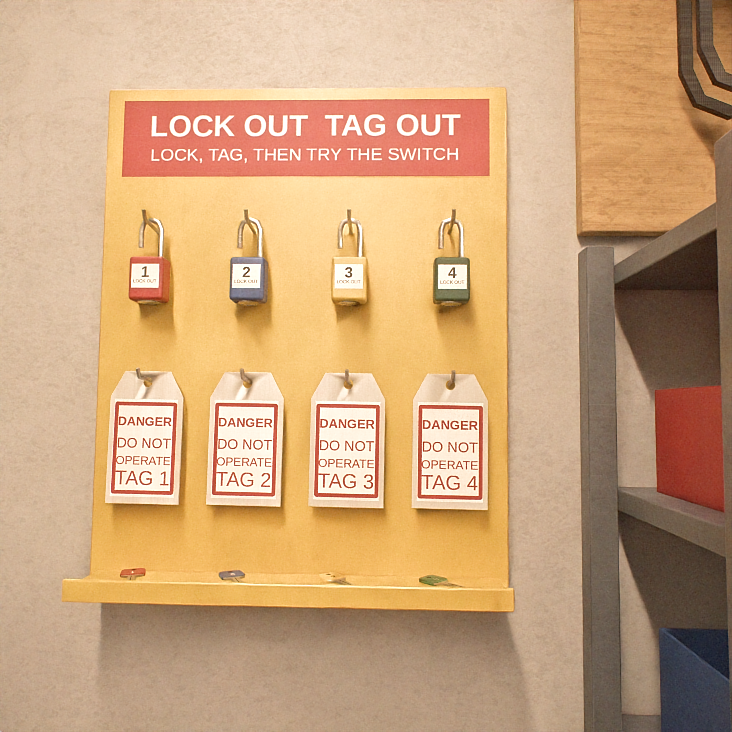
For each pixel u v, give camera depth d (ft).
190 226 2.272
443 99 2.271
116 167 2.297
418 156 2.259
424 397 2.142
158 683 2.211
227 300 2.248
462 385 2.140
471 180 2.248
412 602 1.909
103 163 2.351
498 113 2.262
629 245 2.261
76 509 2.264
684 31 2.145
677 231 1.681
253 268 2.139
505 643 2.179
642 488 2.142
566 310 2.253
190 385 2.231
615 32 2.251
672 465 1.934
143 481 2.149
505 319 2.209
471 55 2.331
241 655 2.207
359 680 2.188
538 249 2.272
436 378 2.146
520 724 2.159
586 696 2.106
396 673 2.185
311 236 2.254
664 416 1.993
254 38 2.365
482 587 1.917
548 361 2.242
